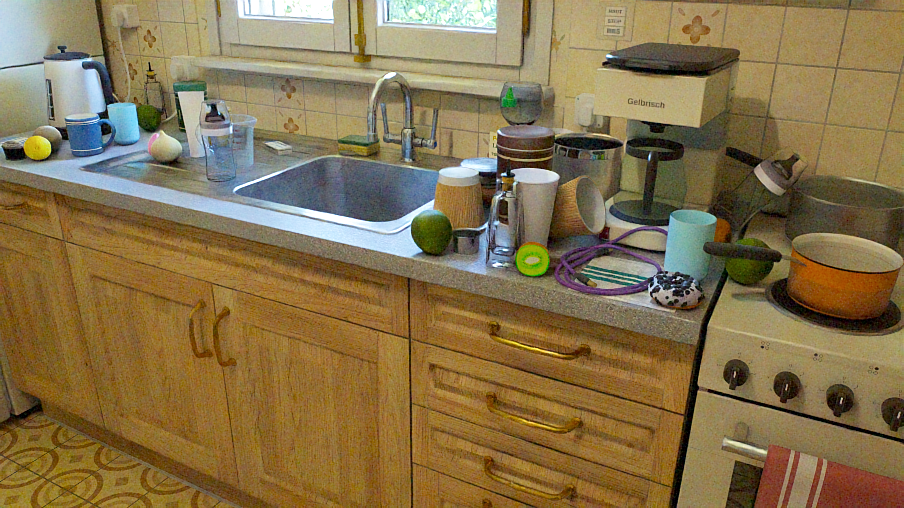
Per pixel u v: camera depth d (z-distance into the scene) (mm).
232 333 1545
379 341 1344
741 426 1011
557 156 1419
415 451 1400
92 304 1771
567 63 1586
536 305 1106
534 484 1293
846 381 937
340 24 1812
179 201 1453
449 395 1312
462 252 1206
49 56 1883
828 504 928
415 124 1820
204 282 1531
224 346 1574
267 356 1517
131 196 1489
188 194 1496
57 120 1920
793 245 1065
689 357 1056
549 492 1278
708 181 1310
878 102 1321
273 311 1458
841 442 961
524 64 1635
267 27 1925
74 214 1690
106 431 2084
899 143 1327
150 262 1599
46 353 1970
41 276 1844
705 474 1078
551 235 1243
